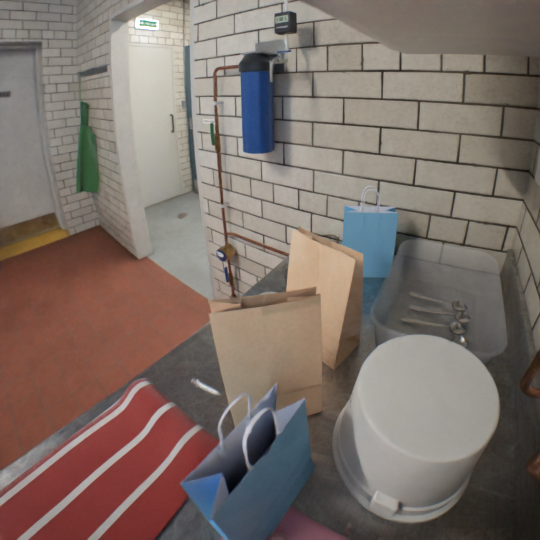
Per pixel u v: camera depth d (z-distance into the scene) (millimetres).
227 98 1179
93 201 2558
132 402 330
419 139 786
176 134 3484
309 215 1045
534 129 603
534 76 584
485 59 649
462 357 287
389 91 813
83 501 172
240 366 316
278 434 196
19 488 159
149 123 3123
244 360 317
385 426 213
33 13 1847
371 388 265
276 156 1084
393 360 303
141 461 244
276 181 1105
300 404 238
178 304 1641
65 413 753
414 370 282
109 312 1461
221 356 309
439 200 777
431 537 157
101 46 1885
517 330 410
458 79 699
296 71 976
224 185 1280
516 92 617
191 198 3507
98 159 2240
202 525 179
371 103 850
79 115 2384
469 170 717
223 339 309
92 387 923
